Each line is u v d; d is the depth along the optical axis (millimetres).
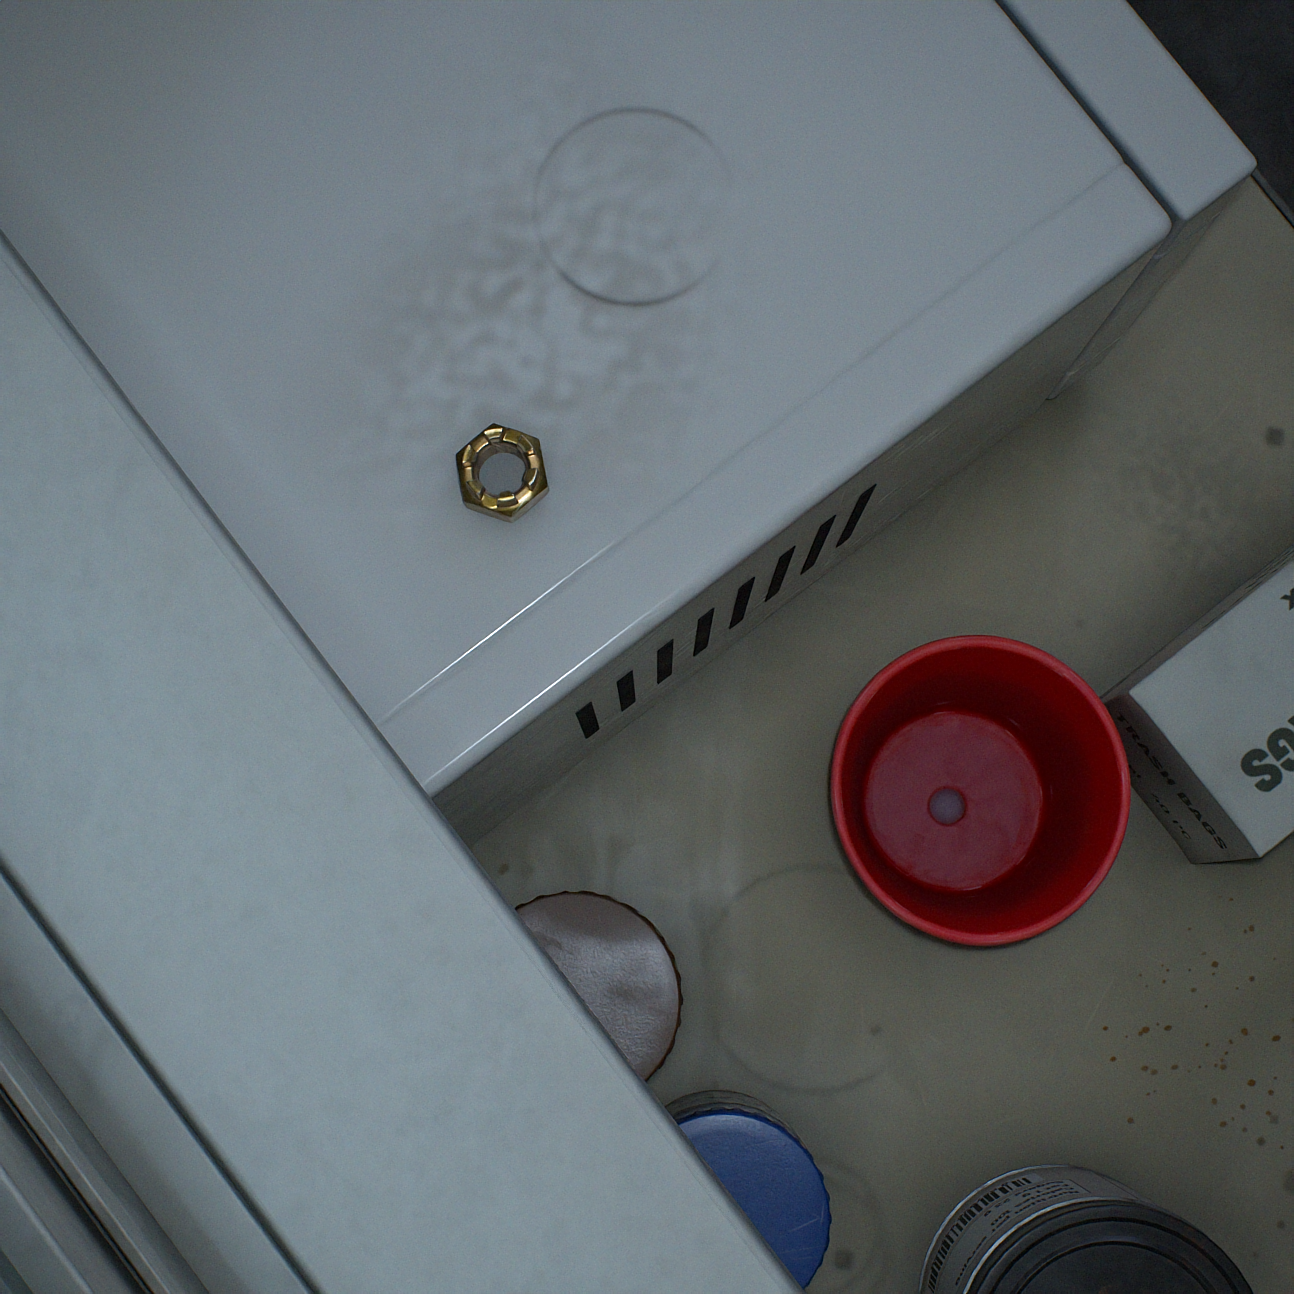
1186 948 950
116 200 707
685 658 855
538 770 849
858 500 774
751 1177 832
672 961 811
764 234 705
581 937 812
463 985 633
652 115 709
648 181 707
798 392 700
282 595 695
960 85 709
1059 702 887
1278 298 977
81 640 643
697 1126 834
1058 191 706
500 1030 632
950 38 711
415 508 697
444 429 700
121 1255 605
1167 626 964
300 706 641
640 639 697
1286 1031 947
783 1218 831
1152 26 1899
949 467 905
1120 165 708
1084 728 881
